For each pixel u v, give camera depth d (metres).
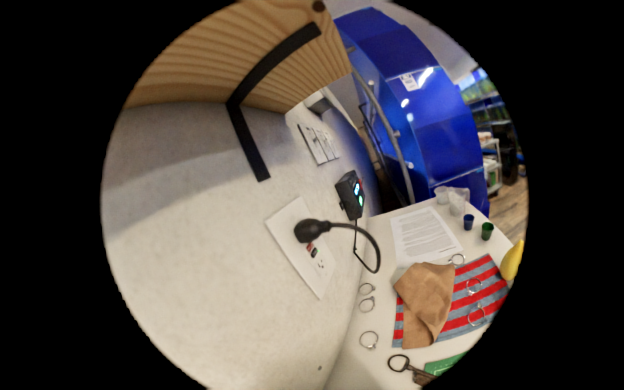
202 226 0.086
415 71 0.317
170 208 0.064
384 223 0.538
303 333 0.123
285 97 0.189
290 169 0.217
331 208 0.306
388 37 0.261
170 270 0.051
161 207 0.057
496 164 0.595
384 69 0.383
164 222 0.058
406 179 0.610
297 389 0.058
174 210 0.067
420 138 0.466
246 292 0.097
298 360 0.093
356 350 0.147
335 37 0.078
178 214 0.069
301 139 0.285
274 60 0.093
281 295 0.127
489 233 0.147
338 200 0.359
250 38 0.051
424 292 0.170
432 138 0.436
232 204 0.117
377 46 0.321
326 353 0.132
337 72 0.159
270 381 0.051
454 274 0.157
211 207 0.097
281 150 0.210
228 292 0.083
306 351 0.110
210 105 0.106
